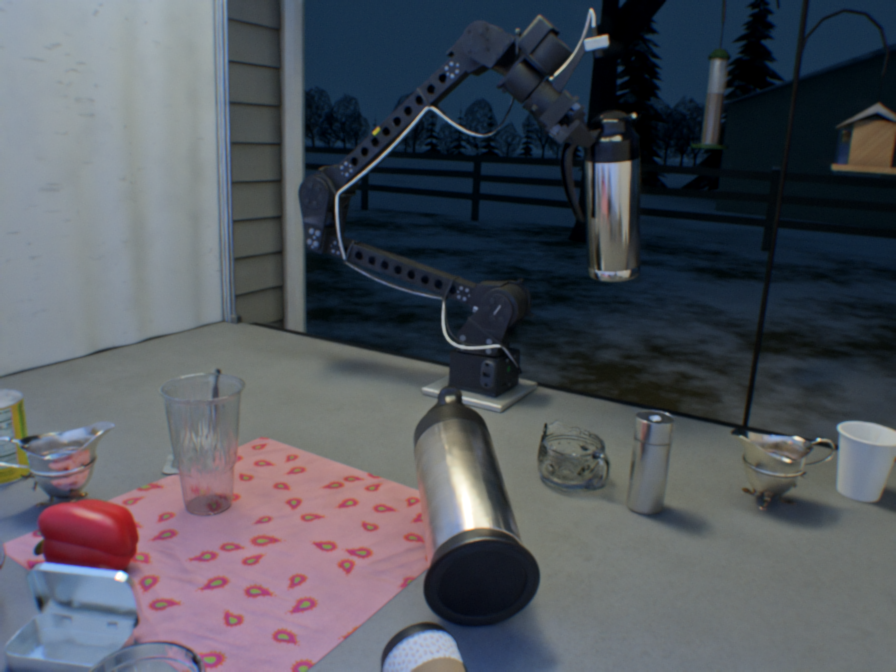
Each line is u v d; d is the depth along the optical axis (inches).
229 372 52.13
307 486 35.49
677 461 40.21
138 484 34.88
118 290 56.41
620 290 268.25
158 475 35.92
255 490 34.83
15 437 34.16
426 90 46.38
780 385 163.93
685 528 32.98
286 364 54.55
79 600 24.16
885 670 23.85
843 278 320.05
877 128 97.55
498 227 457.31
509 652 24.36
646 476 33.59
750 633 25.70
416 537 31.32
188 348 57.51
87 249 53.70
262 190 87.12
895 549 31.61
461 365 48.82
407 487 35.86
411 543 30.83
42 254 50.38
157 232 58.89
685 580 28.90
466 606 25.01
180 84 58.17
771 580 29.04
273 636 24.58
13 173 47.72
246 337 61.37
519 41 43.06
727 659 24.31
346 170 49.82
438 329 200.93
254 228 87.00
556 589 28.03
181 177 59.82
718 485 37.43
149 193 57.69
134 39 54.04
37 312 50.79
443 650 21.07
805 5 101.46
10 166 47.47
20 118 47.43
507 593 24.97
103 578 23.54
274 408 45.61
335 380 51.42
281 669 23.03
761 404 150.75
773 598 27.83
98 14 50.95
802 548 31.53
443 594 24.63
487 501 26.07
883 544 32.01
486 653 24.27
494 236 411.17
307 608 26.18
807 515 34.52
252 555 29.37
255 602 26.36
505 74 46.22
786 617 26.66
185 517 32.03
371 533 31.48
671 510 34.62
